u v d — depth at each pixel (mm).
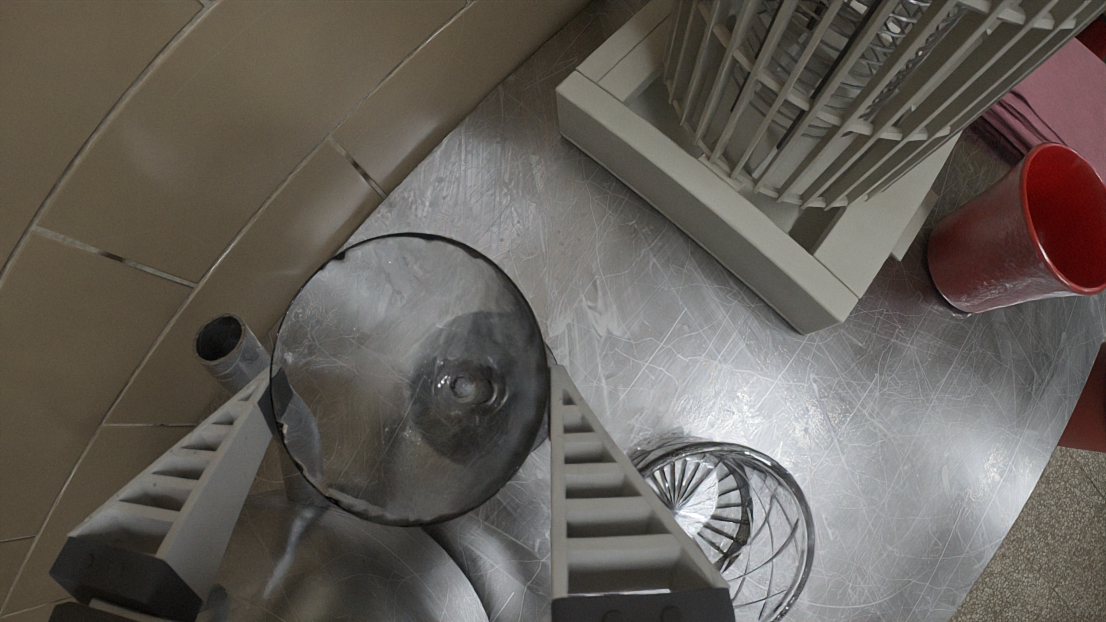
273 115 206
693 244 303
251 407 146
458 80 299
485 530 282
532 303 303
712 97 214
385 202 319
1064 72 283
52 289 157
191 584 106
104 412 224
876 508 269
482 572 277
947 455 270
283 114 210
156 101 152
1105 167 266
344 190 288
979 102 150
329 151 254
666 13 275
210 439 138
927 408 276
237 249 244
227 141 194
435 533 283
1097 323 274
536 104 325
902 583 259
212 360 174
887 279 292
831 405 282
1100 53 952
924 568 259
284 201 251
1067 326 277
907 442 274
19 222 129
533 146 320
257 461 146
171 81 152
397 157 308
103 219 162
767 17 320
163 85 150
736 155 257
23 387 166
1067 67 284
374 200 320
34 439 185
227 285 255
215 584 164
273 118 207
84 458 227
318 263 316
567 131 306
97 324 189
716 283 298
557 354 297
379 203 327
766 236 248
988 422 271
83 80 122
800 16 301
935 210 297
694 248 303
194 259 222
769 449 280
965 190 299
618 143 270
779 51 315
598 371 294
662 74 316
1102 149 269
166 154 171
